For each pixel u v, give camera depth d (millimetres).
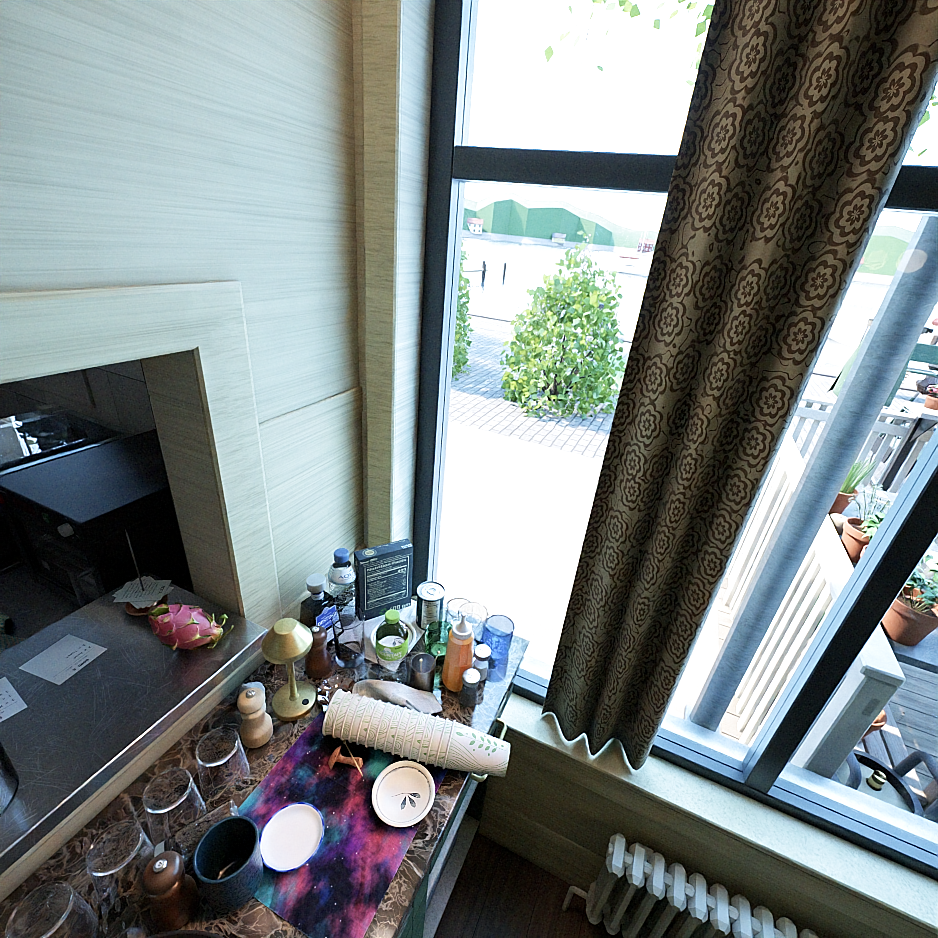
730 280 780
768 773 1163
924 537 836
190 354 697
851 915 1077
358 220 934
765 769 1162
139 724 714
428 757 824
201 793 785
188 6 572
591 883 1388
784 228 695
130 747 686
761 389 823
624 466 973
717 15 662
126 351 602
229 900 630
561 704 1317
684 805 1179
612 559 1027
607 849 1246
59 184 506
